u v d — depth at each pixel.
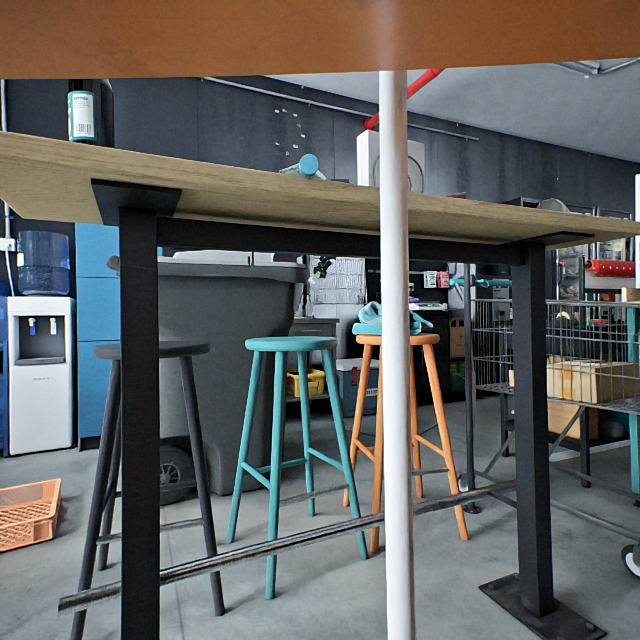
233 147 3.390
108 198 0.645
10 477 2.169
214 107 3.329
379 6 0.059
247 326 1.865
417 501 1.792
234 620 1.116
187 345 1.164
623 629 1.084
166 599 1.204
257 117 3.478
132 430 0.696
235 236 0.786
